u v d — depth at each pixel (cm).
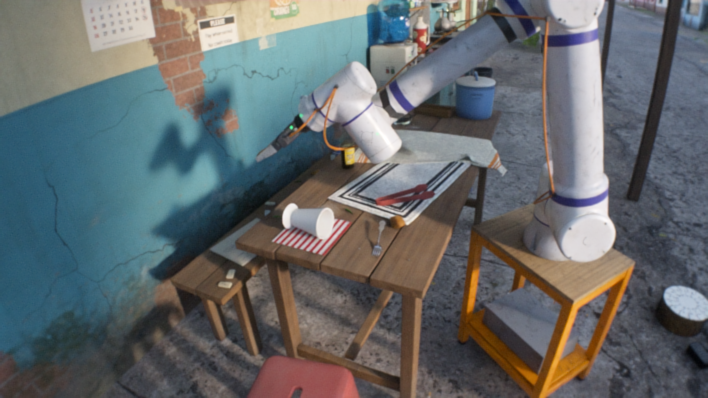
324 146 299.1
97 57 130.5
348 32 303.4
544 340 139.5
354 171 161.4
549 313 151.2
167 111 164.8
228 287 146.3
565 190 98.7
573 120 89.4
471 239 146.6
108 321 150.4
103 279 146.6
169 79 162.6
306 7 246.9
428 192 136.4
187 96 173.6
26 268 116.4
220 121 195.9
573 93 86.5
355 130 101.6
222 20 184.2
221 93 193.1
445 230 121.7
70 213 130.4
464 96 208.4
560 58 84.4
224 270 156.0
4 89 102.2
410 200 136.4
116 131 143.5
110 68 136.4
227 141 203.1
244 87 207.8
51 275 125.5
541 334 142.2
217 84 189.4
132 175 153.7
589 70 83.4
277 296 138.1
